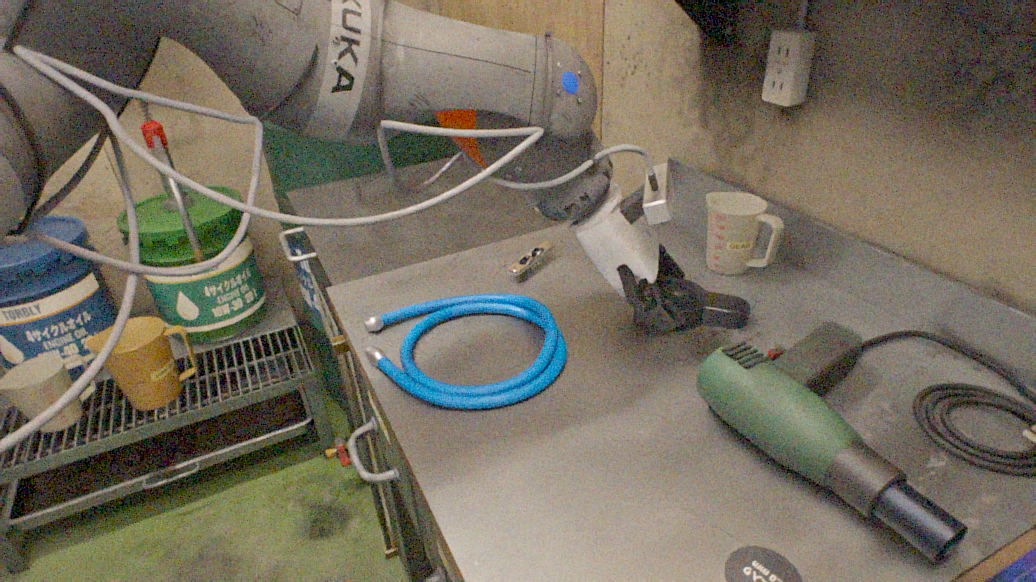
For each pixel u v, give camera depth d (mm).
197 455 1653
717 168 971
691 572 479
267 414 1775
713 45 909
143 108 1567
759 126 873
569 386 671
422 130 547
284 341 2086
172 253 1591
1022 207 609
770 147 866
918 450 570
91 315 1611
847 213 785
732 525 512
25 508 1531
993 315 646
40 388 1502
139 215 1666
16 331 1514
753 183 912
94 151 516
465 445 605
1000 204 626
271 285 2014
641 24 1039
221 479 1719
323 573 1455
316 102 519
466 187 550
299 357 2004
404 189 624
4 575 1499
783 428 530
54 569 1505
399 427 632
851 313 758
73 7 417
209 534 1566
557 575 483
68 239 1539
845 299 784
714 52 911
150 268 474
